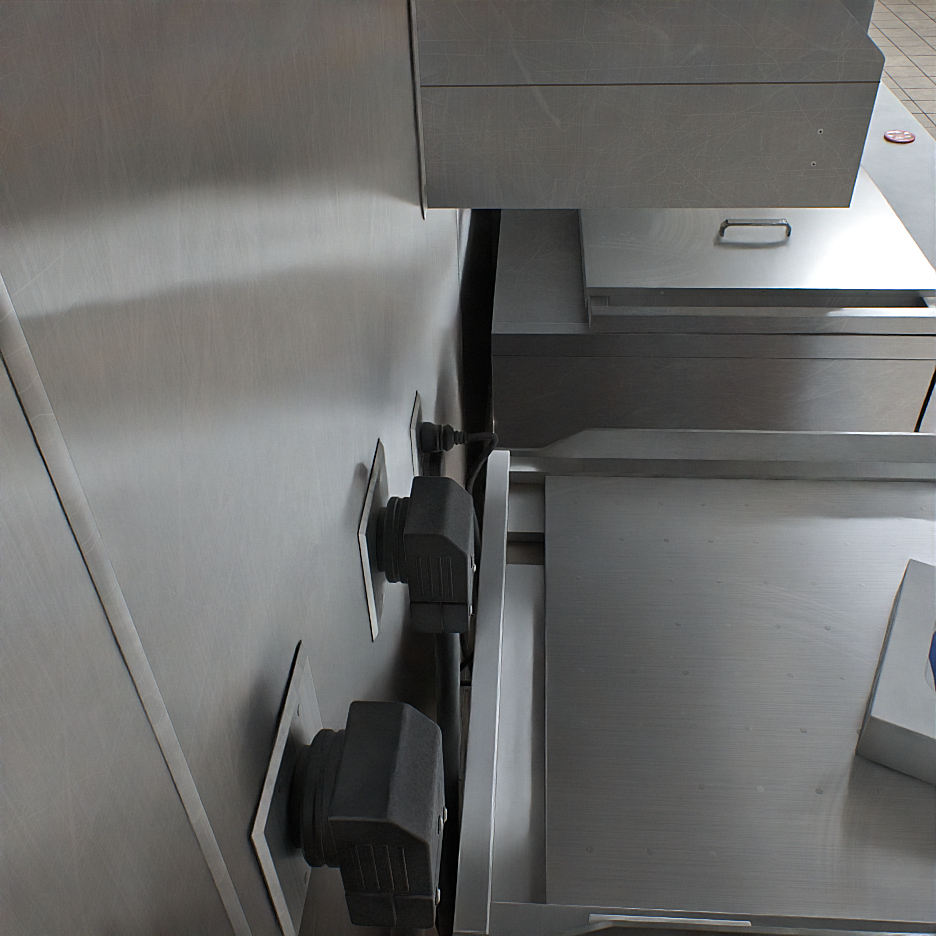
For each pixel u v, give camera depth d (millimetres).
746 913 818
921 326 1527
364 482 722
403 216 912
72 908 265
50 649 251
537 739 978
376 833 468
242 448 415
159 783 327
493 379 1637
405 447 956
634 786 917
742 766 931
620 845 870
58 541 254
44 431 242
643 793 911
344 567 650
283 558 487
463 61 971
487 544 1163
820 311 1538
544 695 1022
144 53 304
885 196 1924
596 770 932
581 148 1021
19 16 230
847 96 970
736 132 1000
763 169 1023
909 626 980
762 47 945
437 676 871
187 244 345
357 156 671
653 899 830
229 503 398
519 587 1147
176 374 336
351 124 647
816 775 921
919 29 6116
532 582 1153
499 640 1043
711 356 1581
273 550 468
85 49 264
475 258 2054
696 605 1098
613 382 1626
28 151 235
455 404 1579
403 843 473
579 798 909
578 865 856
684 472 1277
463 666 1359
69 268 257
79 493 261
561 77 975
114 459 287
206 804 376
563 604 1105
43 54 242
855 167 1016
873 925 801
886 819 883
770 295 1579
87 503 267
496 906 823
